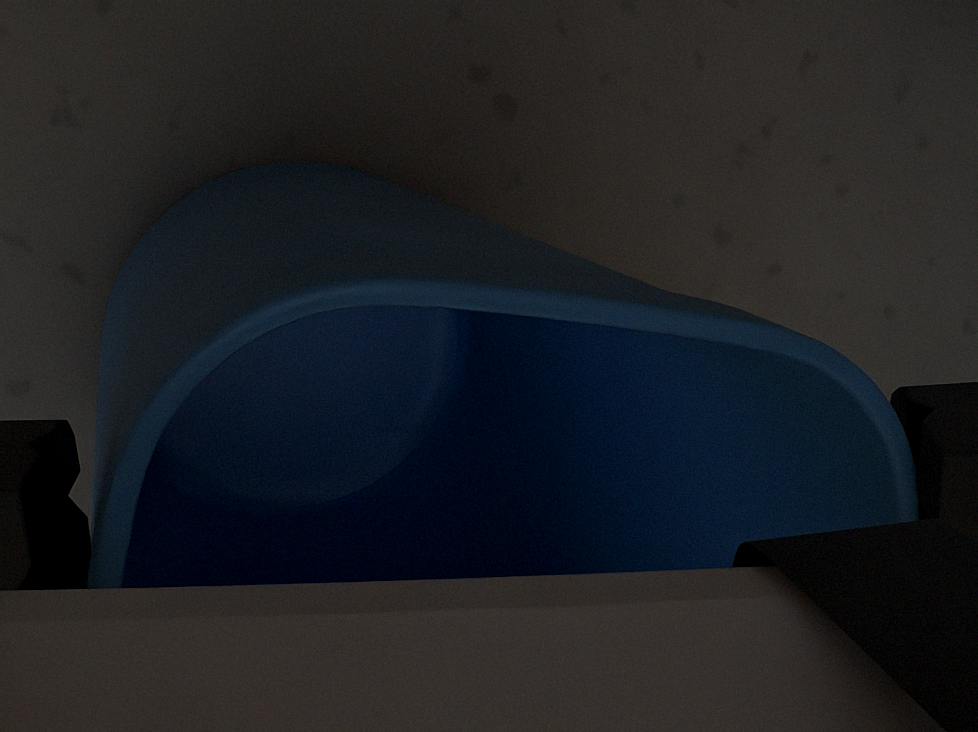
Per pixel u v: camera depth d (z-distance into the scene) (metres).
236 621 0.083
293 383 0.212
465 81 0.210
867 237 0.233
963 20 0.227
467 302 0.111
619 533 0.172
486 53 0.209
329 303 0.108
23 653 0.081
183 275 0.144
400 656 0.079
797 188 0.227
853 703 0.074
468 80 0.210
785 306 0.232
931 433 0.125
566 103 0.214
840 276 0.233
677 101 0.219
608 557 0.174
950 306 0.240
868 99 0.226
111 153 0.200
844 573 0.083
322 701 0.076
